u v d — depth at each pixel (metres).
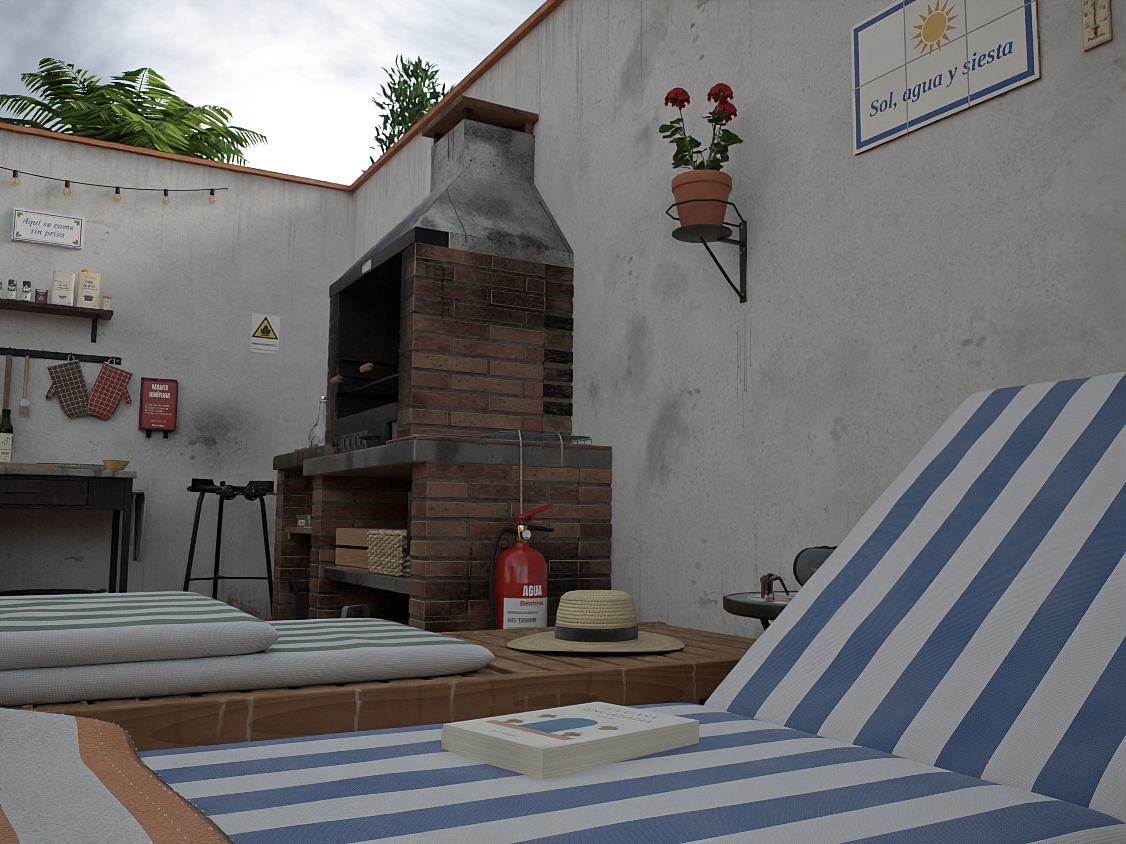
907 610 1.104
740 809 0.713
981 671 0.953
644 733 0.878
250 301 5.082
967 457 1.307
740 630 2.394
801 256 2.286
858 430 2.101
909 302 2.001
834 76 2.225
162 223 4.892
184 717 1.367
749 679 1.171
